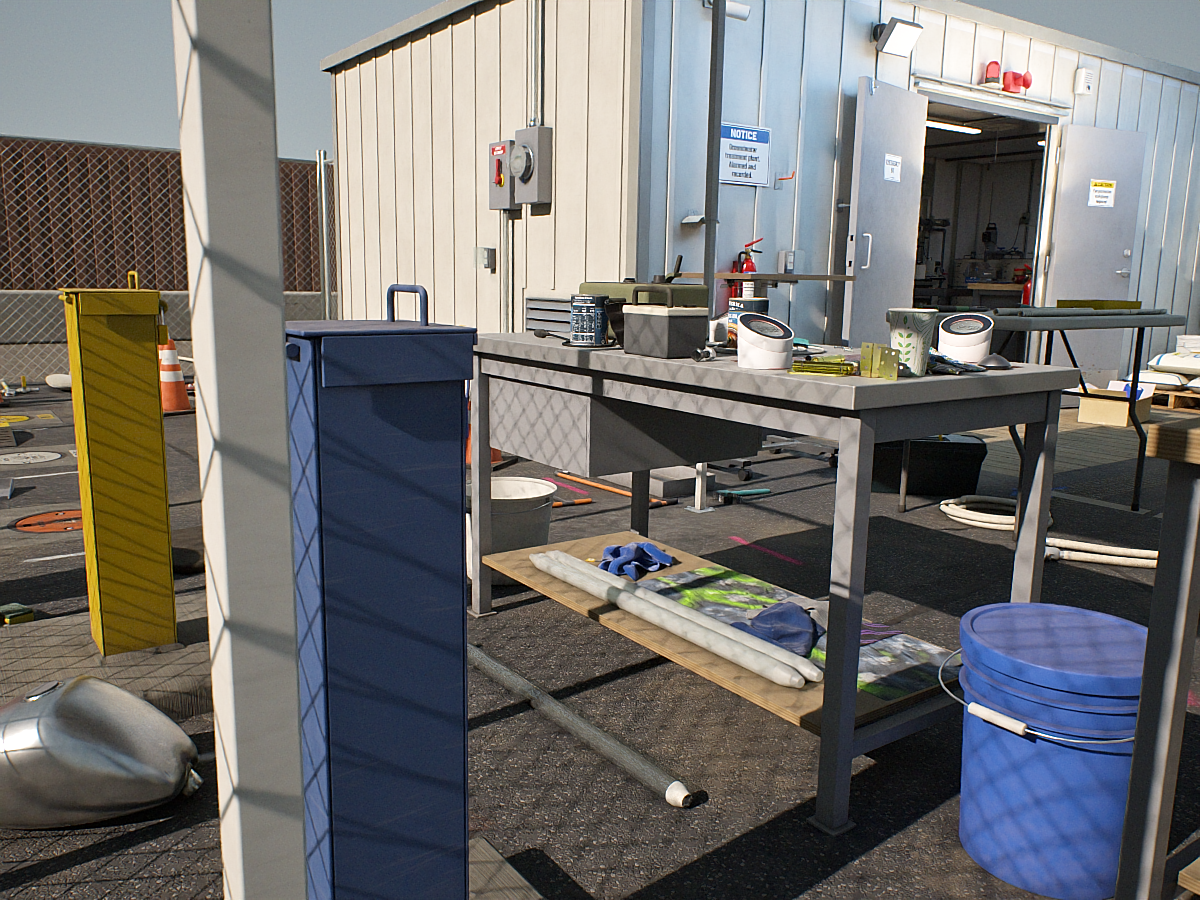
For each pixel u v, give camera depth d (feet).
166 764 5.354
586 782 5.822
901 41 17.730
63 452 15.687
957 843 5.266
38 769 5.042
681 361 5.977
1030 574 6.150
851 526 5.025
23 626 7.533
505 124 18.654
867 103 17.222
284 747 1.377
